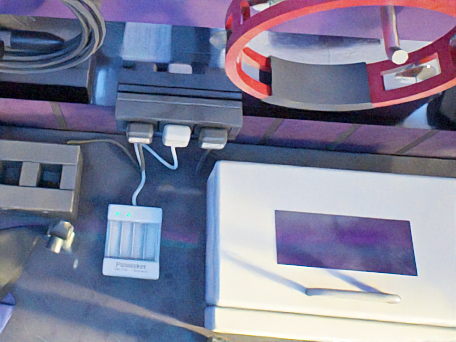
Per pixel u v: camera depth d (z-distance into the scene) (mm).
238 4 427
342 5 361
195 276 794
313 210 726
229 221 721
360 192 736
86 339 760
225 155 875
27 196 776
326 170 751
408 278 687
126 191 851
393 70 505
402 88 489
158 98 723
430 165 863
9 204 771
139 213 809
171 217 832
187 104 720
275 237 711
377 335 683
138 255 797
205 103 719
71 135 893
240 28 414
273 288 684
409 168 861
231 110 714
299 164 867
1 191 779
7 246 808
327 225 716
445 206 726
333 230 713
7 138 892
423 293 679
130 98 723
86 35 453
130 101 721
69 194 776
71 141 877
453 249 702
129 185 855
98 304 780
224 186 742
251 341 756
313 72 527
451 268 691
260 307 678
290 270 693
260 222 720
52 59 510
